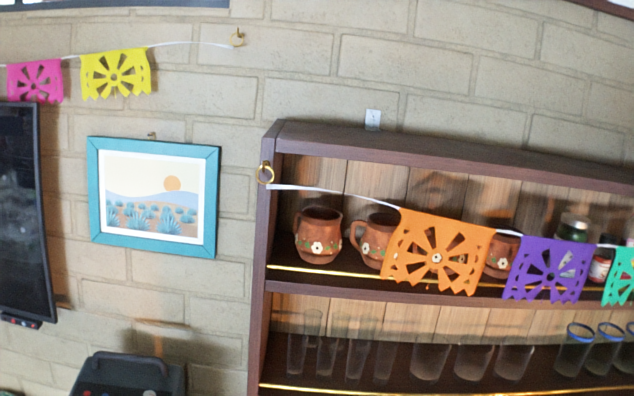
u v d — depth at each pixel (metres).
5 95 0.925
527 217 0.961
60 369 1.145
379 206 0.962
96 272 1.046
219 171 0.970
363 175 0.944
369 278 0.797
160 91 0.920
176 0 0.947
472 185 0.944
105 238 0.999
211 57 0.899
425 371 0.943
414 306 1.029
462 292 0.770
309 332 1.054
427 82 0.902
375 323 1.043
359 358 0.978
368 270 0.829
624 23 0.839
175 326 1.085
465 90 0.904
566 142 0.926
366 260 0.840
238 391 1.134
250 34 0.885
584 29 0.853
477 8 0.854
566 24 0.853
